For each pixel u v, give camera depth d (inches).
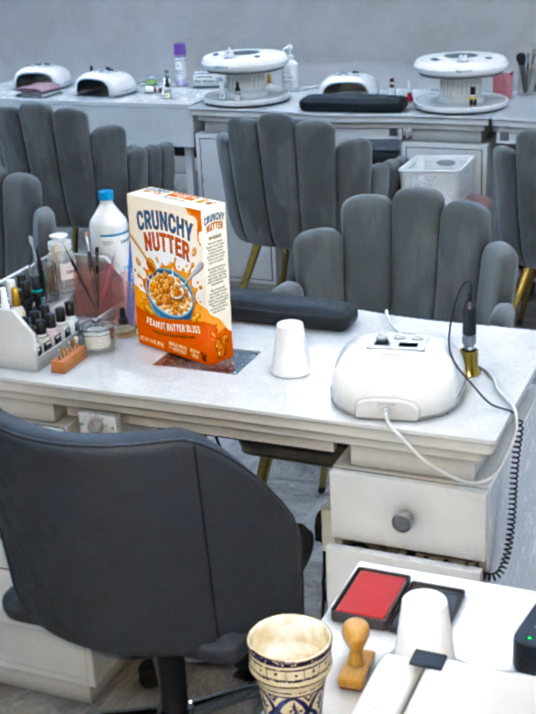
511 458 88.32
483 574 84.97
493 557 85.92
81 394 91.34
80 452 74.25
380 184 167.36
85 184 180.76
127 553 77.77
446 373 83.37
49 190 182.53
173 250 92.29
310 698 51.12
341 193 164.27
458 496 82.65
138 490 75.36
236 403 86.86
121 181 182.24
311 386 89.03
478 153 177.85
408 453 84.40
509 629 60.34
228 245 198.74
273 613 83.45
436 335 97.24
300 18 238.84
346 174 163.06
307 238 123.03
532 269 177.09
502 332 97.19
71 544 78.42
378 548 94.26
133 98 201.56
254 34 243.56
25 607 86.76
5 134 181.31
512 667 57.54
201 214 89.09
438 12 228.38
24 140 180.31
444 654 50.23
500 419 82.47
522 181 152.20
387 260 124.43
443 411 83.14
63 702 105.13
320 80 241.72
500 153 153.99
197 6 246.04
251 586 81.38
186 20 248.00
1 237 142.29
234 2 242.80
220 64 187.81
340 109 182.28
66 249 102.04
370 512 85.74
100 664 103.50
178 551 77.98
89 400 91.25
